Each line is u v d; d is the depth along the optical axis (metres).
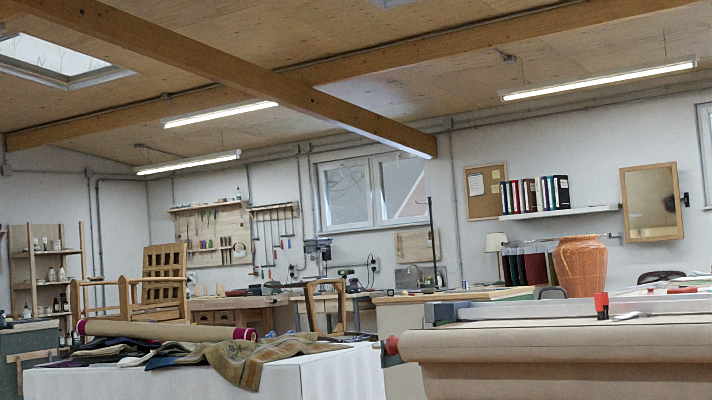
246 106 8.044
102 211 10.913
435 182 9.104
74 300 8.339
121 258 11.066
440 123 9.073
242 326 9.797
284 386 4.429
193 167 10.991
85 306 10.145
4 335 6.505
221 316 9.944
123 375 4.841
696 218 7.669
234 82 6.910
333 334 6.994
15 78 8.160
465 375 3.245
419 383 6.348
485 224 8.788
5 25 6.941
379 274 9.481
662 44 7.087
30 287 9.664
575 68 7.652
